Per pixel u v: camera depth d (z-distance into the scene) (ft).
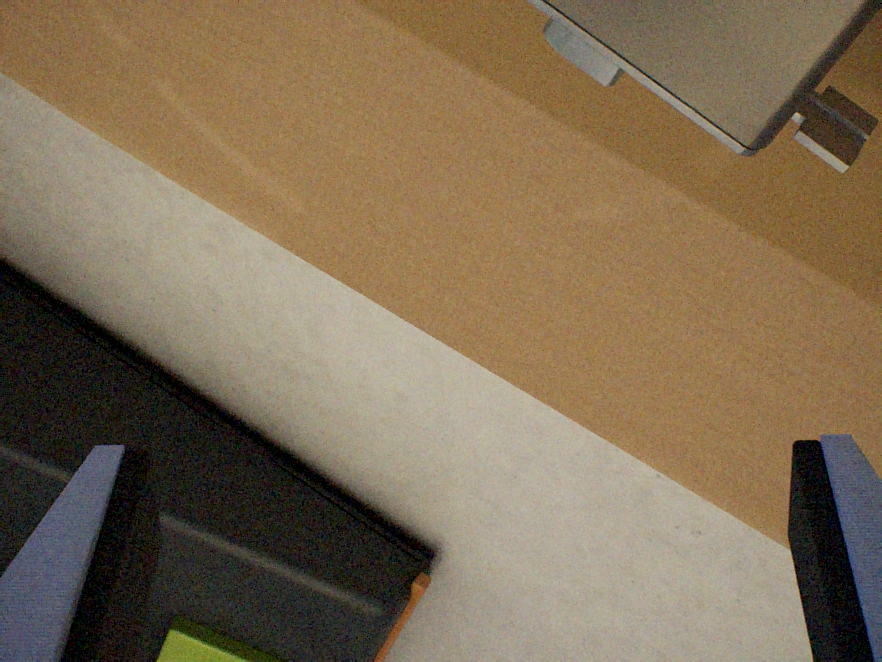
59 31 1.174
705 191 1.011
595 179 1.042
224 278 1.680
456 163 1.083
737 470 1.122
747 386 1.078
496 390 1.600
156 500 0.490
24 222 1.768
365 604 1.720
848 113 0.885
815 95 0.884
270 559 1.715
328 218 1.158
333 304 1.632
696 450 1.128
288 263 1.627
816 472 0.465
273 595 1.743
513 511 1.687
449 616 1.828
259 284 1.662
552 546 1.691
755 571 1.585
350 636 1.756
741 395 1.085
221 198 1.193
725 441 1.113
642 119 1.003
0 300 1.780
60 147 1.677
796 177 0.978
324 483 1.794
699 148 0.996
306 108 1.113
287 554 1.718
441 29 1.032
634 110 1.002
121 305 1.775
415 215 1.122
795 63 0.808
